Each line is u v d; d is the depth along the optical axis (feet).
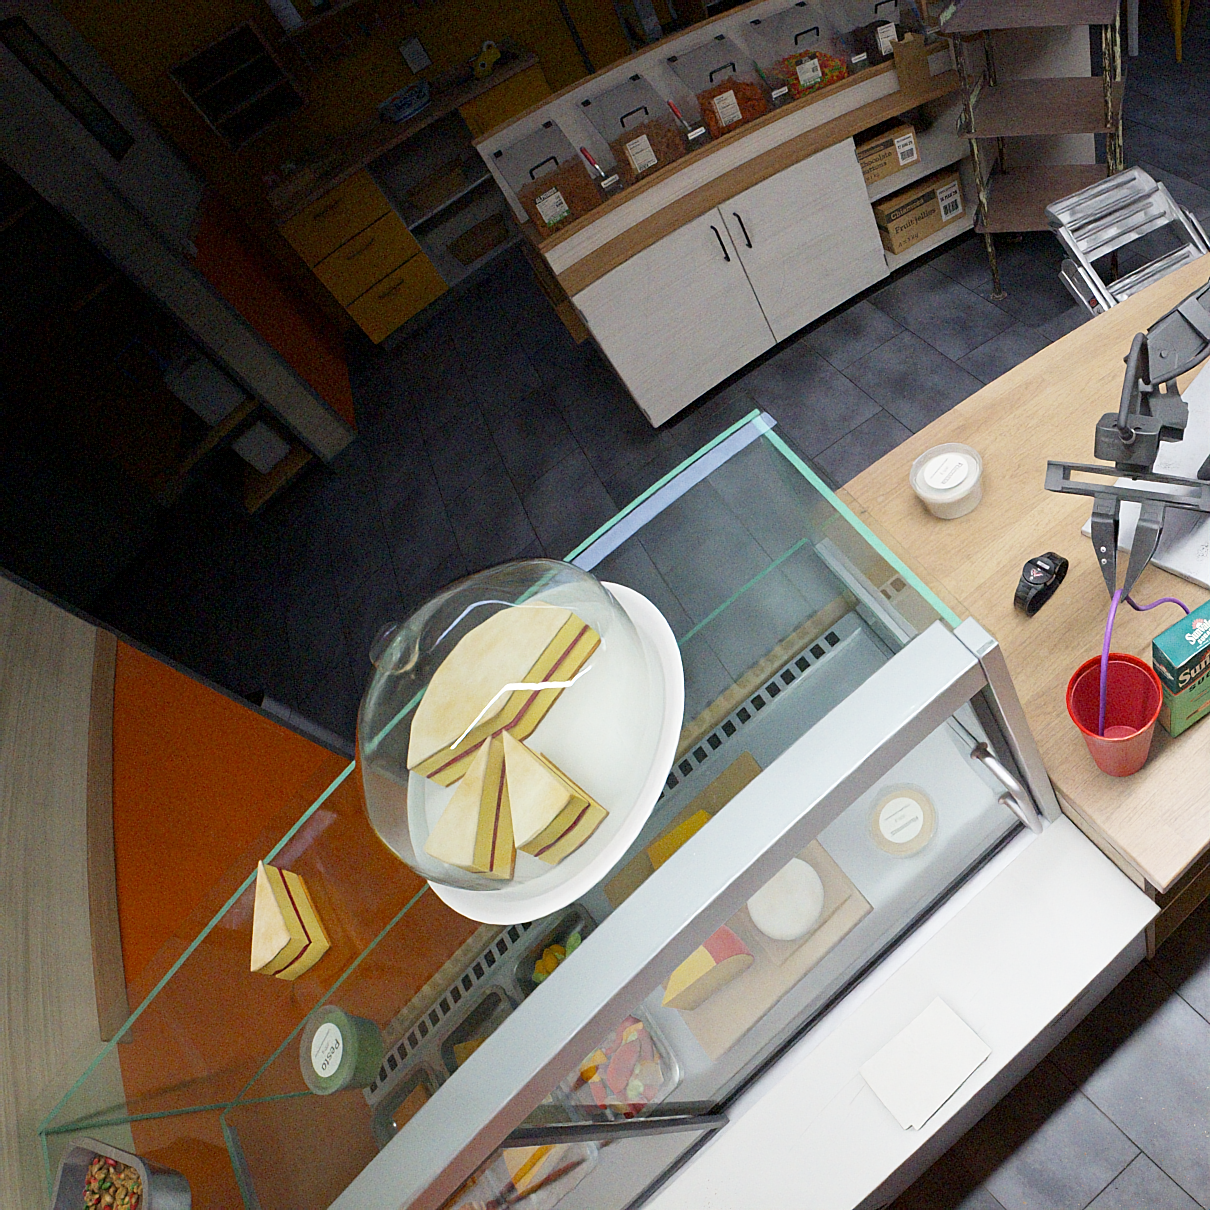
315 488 7.558
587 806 1.489
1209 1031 5.189
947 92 7.078
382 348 8.969
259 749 3.218
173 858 2.176
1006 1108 4.914
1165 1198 4.672
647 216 5.968
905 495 3.393
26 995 1.212
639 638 1.772
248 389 5.983
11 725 1.559
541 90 8.184
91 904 1.621
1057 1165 4.753
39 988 1.269
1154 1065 5.078
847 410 7.739
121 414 6.305
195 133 5.325
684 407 7.648
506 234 9.536
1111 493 2.118
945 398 7.799
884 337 8.280
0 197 2.945
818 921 3.057
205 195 5.521
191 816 2.415
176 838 2.250
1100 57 12.278
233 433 6.178
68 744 1.822
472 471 7.524
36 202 3.131
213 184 5.871
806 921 2.971
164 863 2.108
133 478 6.875
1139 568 2.155
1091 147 9.226
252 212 6.592
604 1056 2.727
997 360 8.067
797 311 7.751
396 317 8.575
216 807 2.626
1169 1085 5.019
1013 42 7.189
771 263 7.070
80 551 5.973
